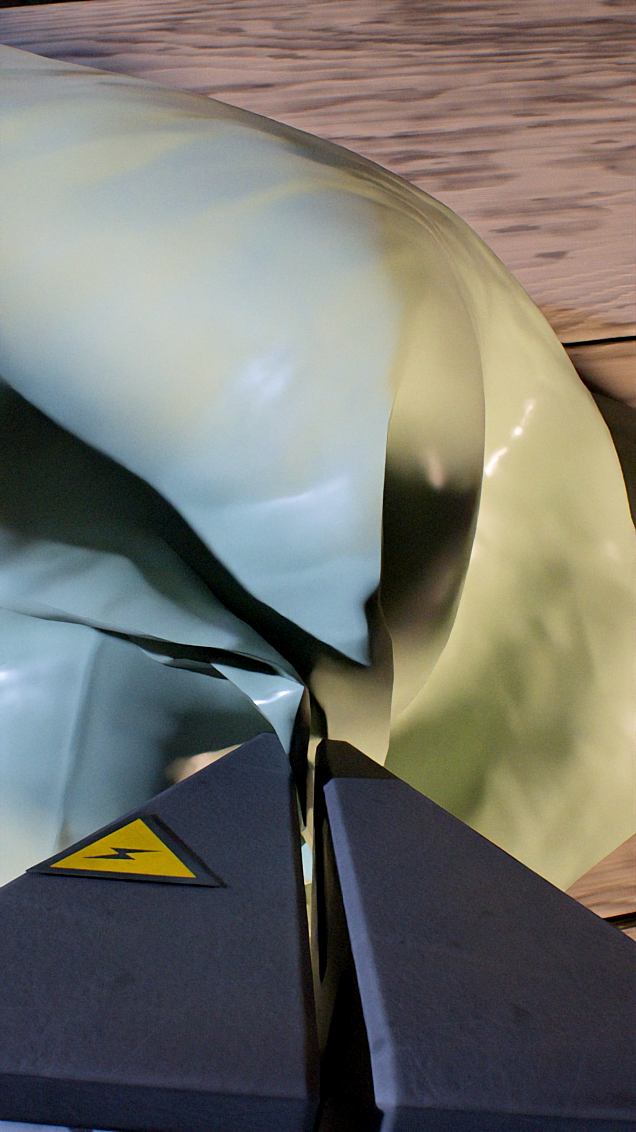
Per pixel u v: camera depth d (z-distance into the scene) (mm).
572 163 246
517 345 146
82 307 96
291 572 99
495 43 258
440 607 110
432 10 261
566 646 156
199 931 55
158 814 74
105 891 59
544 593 159
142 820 71
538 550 159
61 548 95
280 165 100
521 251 236
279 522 97
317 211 93
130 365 96
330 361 88
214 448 98
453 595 112
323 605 98
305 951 55
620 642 153
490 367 142
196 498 102
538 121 250
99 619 88
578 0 266
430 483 101
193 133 102
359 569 92
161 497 103
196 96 123
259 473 96
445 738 177
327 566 95
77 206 97
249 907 59
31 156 101
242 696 101
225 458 98
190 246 93
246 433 95
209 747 102
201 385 95
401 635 110
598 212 242
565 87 255
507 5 263
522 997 52
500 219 239
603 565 154
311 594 98
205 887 61
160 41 251
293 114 245
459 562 109
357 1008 52
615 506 153
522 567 161
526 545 160
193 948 53
